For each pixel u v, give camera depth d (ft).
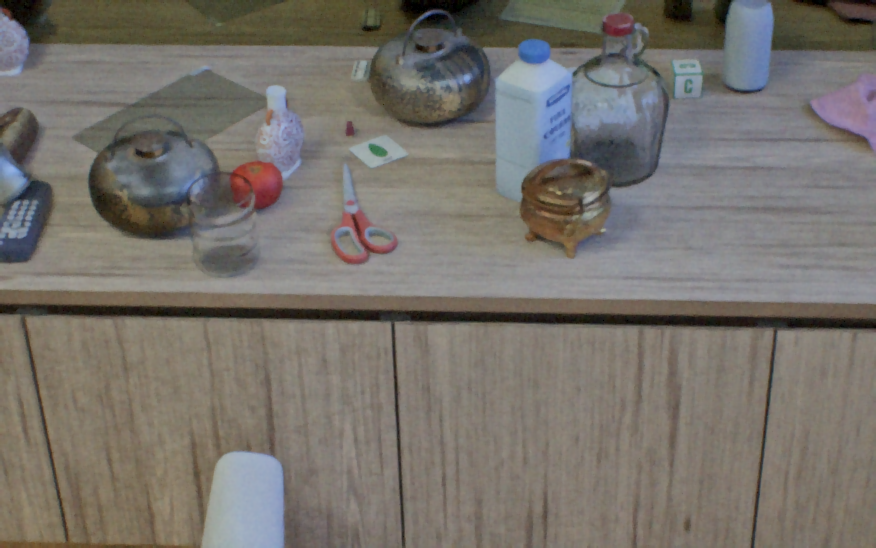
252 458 7.272
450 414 7.406
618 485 7.585
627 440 7.435
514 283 7.083
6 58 8.345
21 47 8.341
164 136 7.348
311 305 7.094
